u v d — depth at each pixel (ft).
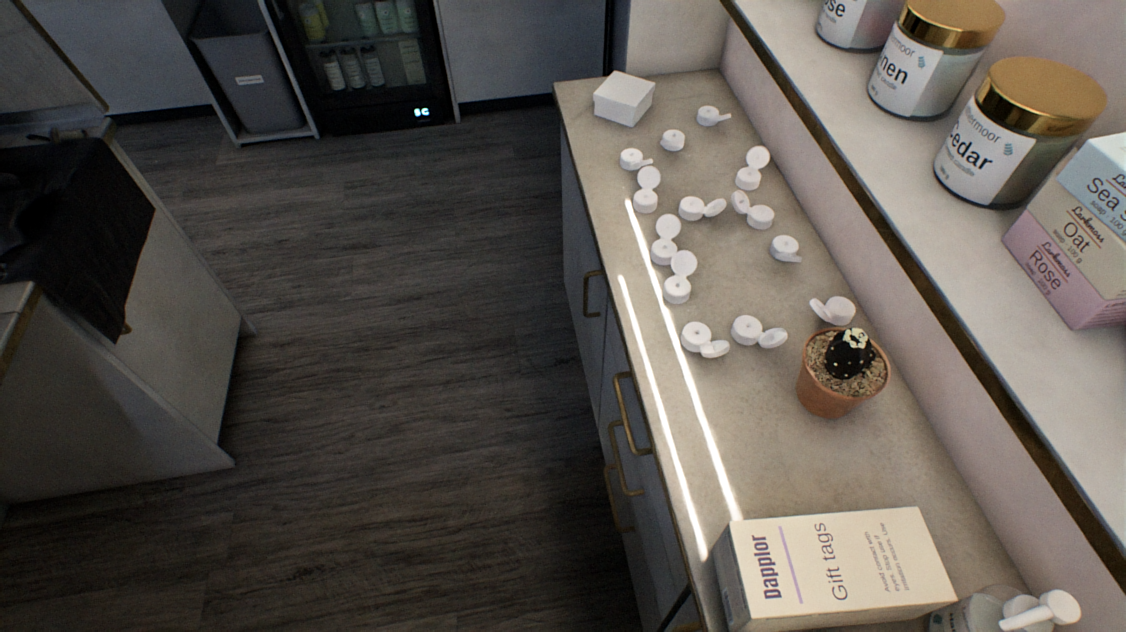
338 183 7.272
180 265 4.711
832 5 2.033
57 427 4.183
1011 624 1.616
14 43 3.472
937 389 2.503
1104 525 1.115
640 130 3.836
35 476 4.643
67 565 4.626
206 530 4.777
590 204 3.426
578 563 4.597
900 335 2.690
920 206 1.619
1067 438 1.210
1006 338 1.358
